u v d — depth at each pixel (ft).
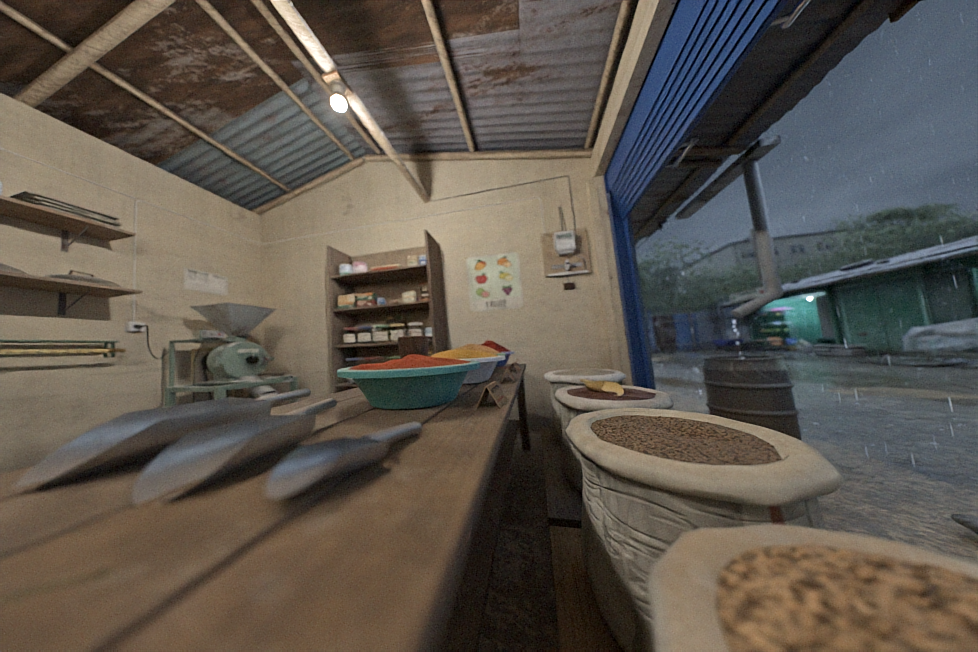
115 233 5.175
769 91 4.661
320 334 7.957
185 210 6.821
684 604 0.657
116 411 5.354
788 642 0.545
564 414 3.373
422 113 6.213
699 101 3.193
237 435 1.084
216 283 7.320
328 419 1.547
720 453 1.449
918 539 2.592
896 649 0.500
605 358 6.106
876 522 2.847
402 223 7.549
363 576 0.445
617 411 2.322
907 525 2.782
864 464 4.076
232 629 0.368
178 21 4.460
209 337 5.850
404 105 6.066
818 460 1.253
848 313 23.886
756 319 34.234
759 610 0.625
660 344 37.635
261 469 0.894
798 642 0.544
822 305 25.520
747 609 0.633
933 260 16.622
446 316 7.067
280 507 0.661
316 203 8.297
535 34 4.271
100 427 1.091
